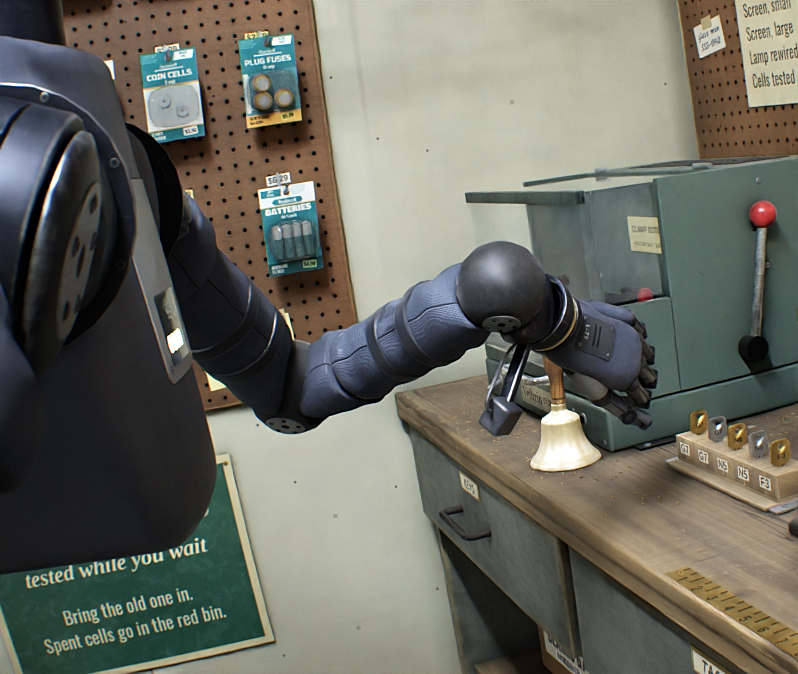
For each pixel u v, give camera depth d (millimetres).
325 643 1751
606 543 983
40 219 333
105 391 472
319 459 1724
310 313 1683
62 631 1581
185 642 1657
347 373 978
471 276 846
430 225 1757
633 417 996
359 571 1763
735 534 945
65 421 461
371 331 944
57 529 483
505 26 1772
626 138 1868
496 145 1785
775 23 1572
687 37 1833
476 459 1346
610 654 1046
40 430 346
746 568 866
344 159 1697
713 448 1101
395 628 1794
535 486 1169
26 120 346
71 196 348
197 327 887
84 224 370
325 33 1667
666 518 1014
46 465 464
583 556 1071
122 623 1617
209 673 1682
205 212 1611
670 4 1877
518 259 848
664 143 1895
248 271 1643
